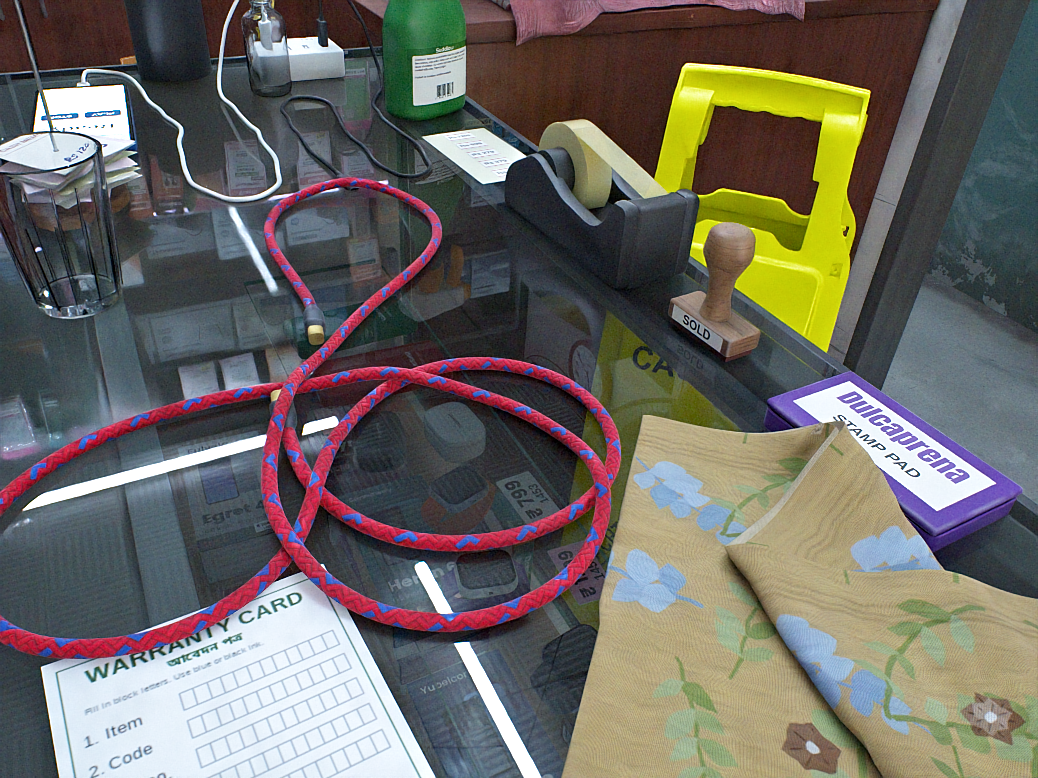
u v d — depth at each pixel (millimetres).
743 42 1203
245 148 683
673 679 289
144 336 451
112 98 739
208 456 375
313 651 294
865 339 1625
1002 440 1937
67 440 379
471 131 742
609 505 347
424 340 462
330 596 307
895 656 295
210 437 386
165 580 317
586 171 544
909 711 273
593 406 410
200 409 399
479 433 398
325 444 368
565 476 376
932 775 252
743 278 901
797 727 277
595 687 286
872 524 340
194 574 320
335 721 272
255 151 679
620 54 1121
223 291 494
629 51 1125
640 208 490
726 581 327
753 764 265
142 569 320
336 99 799
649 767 263
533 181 569
